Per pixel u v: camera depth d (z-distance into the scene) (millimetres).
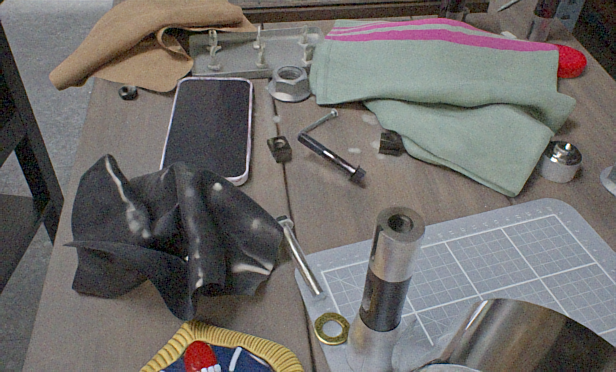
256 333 378
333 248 429
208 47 623
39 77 2138
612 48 2401
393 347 335
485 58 602
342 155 511
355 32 639
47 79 2130
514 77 593
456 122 511
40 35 2357
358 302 395
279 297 399
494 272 417
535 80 587
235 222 414
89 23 2439
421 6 695
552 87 577
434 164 505
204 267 354
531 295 403
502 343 265
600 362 255
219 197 412
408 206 467
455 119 517
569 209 466
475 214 459
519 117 511
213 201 413
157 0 657
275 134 530
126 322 382
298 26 678
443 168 502
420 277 412
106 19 640
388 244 274
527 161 476
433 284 408
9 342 1347
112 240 399
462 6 642
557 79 609
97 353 365
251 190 475
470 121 508
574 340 261
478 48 606
